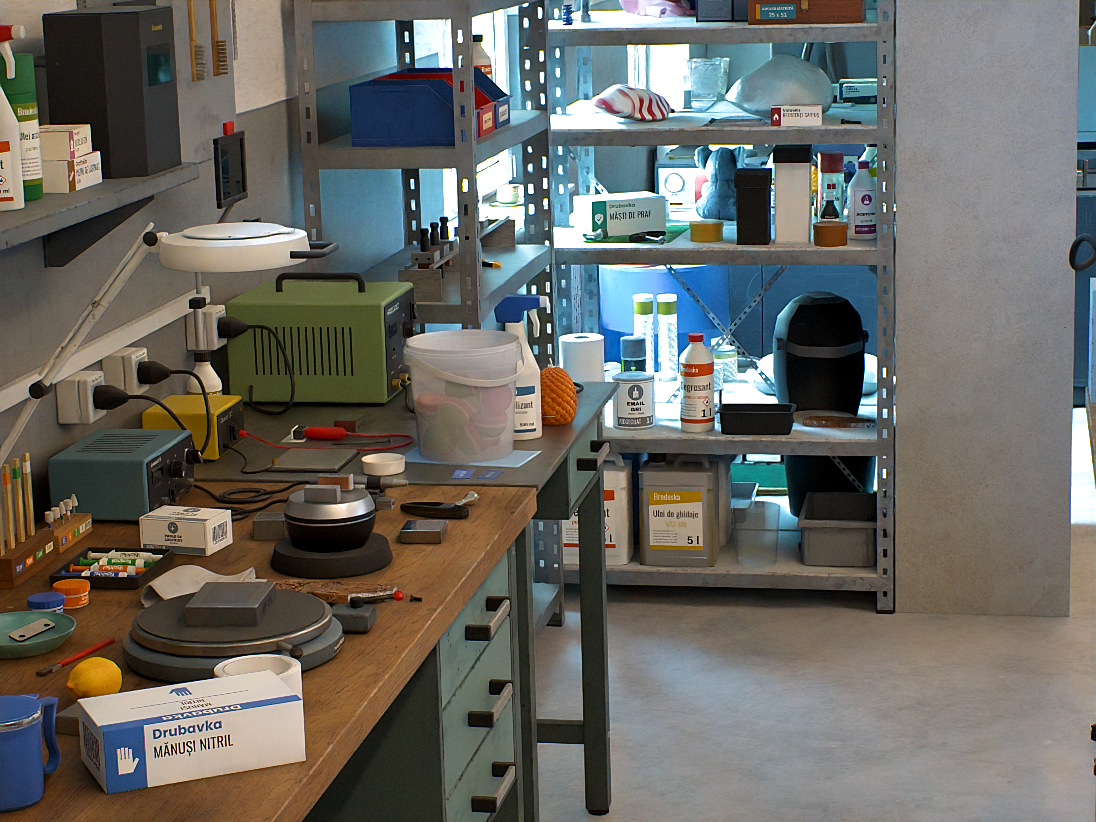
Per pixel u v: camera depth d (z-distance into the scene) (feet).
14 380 12.086
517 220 24.118
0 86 10.784
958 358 19.401
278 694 8.829
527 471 13.083
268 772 8.709
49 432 12.569
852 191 19.662
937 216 19.201
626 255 19.681
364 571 11.187
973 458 19.543
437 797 11.149
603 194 20.610
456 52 16.246
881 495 19.692
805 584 19.972
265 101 16.110
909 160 19.151
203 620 9.887
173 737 8.595
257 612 9.860
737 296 27.676
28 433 12.302
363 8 16.310
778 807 15.814
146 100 11.985
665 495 20.105
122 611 10.726
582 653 15.544
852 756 16.694
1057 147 18.924
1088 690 17.904
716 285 23.977
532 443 13.738
